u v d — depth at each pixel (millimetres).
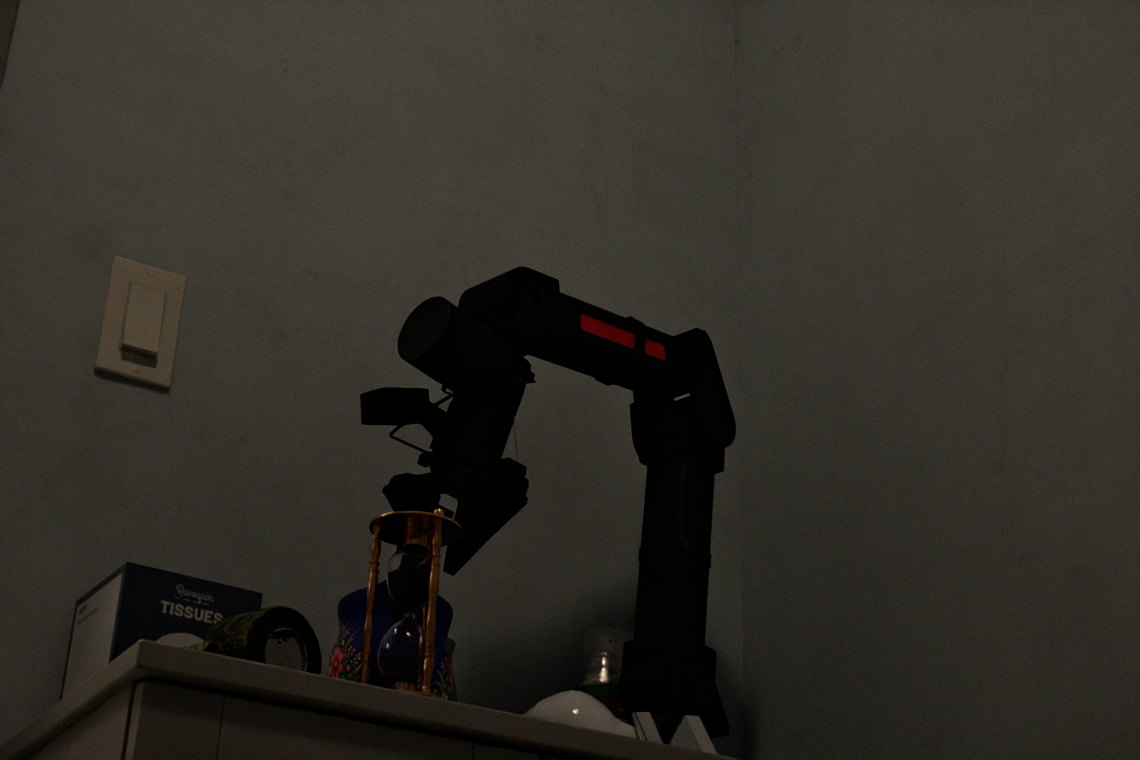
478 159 1892
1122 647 1392
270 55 1796
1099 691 1400
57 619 1458
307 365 1680
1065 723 1422
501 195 1890
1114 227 1525
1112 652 1399
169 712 1143
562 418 1819
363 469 1669
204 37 1761
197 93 1731
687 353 1716
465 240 1840
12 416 1504
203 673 1155
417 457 1706
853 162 1893
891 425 1717
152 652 1142
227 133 1732
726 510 1890
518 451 1773
